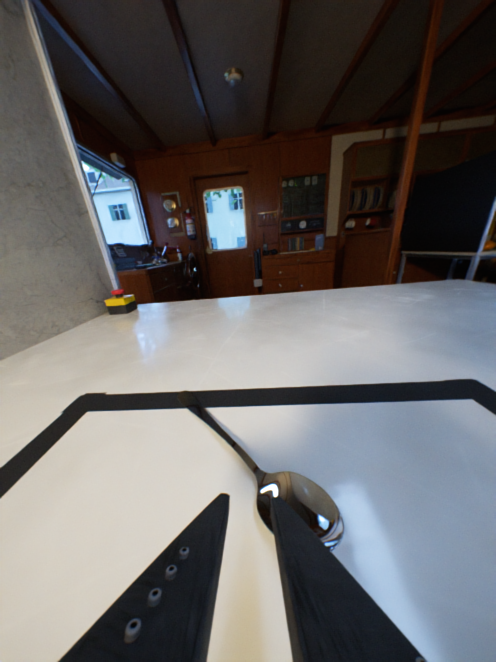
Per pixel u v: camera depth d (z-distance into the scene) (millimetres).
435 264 2483
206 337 443
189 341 431
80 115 1712
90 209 686
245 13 1161
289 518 90
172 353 385
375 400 229
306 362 315
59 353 433
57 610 110
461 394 226
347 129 2372
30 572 124
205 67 1475
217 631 99
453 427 190
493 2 1169
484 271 2559
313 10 1178
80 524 145
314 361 315
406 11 1231
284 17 1143
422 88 1215
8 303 445
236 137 2433
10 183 464
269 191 2647
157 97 1710
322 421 209
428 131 2371
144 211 2730
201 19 1169
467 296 545
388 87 1851
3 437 228
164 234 2884
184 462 181
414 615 98
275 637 96
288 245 2815
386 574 111
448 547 118
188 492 158
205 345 405
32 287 495
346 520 134
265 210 2730
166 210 2746
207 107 1885
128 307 704
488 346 311
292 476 156
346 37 1355
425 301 537
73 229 623
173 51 1337
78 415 250
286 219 2619
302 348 358
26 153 502
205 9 1123
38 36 533
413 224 2141
